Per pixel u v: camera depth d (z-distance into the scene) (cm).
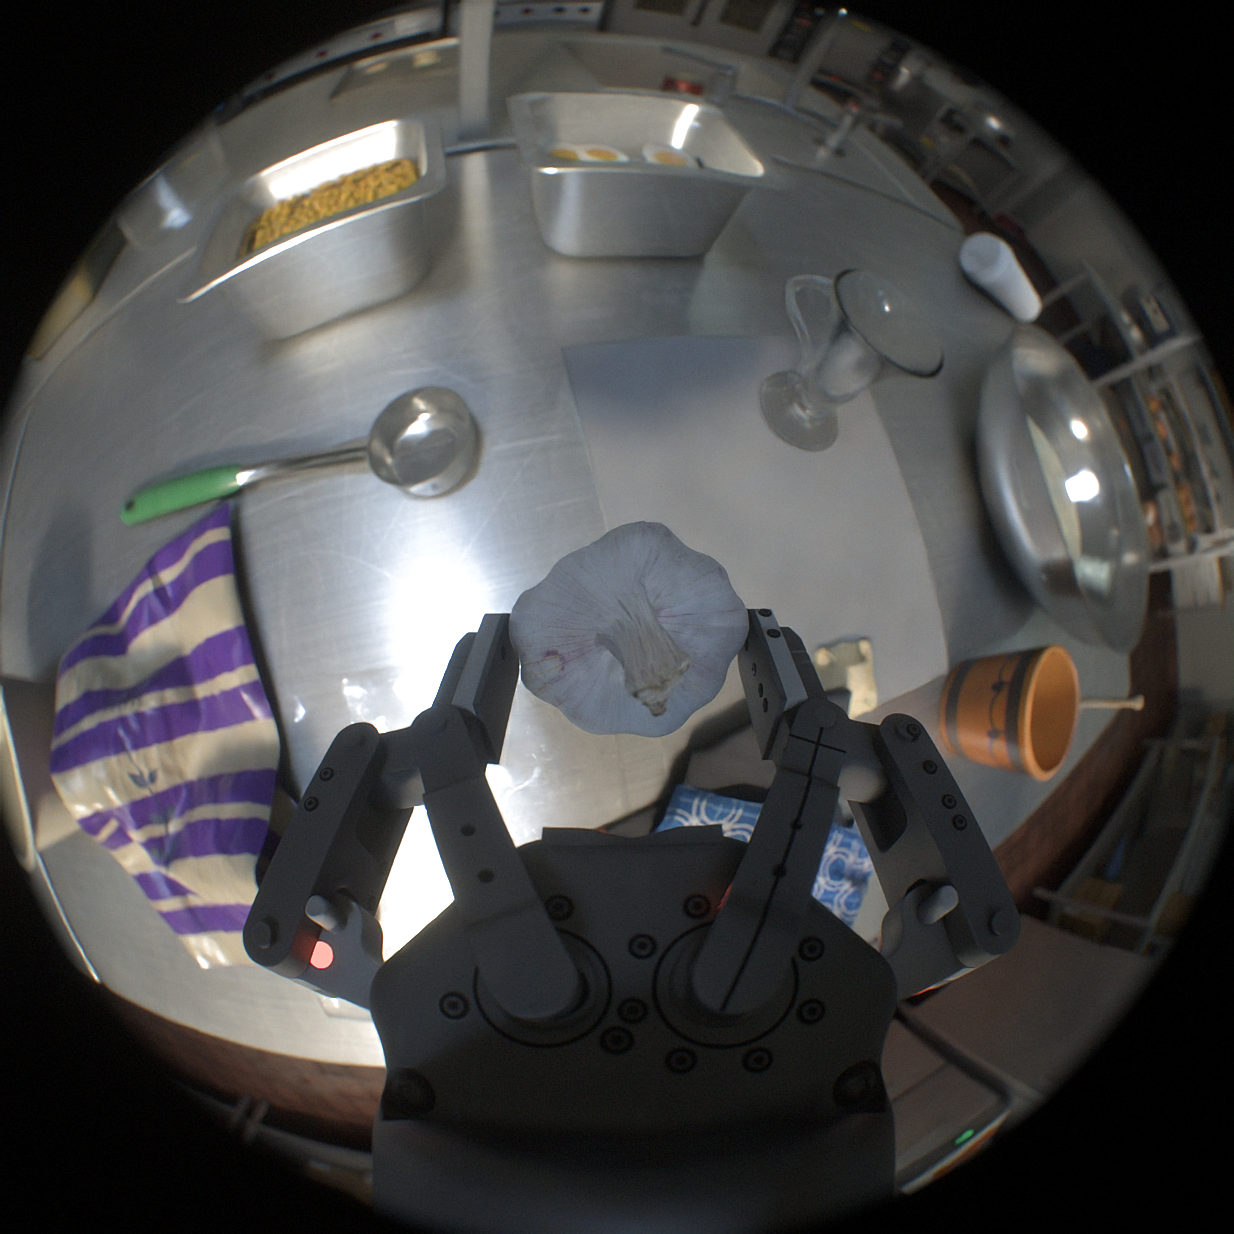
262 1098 67.7
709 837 7.4
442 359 25.1
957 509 30.8
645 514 26.0
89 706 14.2
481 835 6.7
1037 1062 39.6
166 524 20.8
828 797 7.1
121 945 14.4
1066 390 28.2
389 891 21.6
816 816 6.8
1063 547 20.5
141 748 16.1
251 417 22.6
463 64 16.7
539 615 11.3
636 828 24.0
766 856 6.3
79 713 13.6
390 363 24.5
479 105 23.0
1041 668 23.9
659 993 5.1
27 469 15.6
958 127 132.2
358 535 23.4
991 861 5.8
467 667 10.9
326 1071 82.4
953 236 39.5
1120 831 124.1
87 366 18.4
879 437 29.8
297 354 23.5
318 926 5.8
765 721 10.9
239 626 20.2
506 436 25.3
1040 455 32.3
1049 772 20.0
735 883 6.0
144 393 20.6
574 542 25.4
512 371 25.8
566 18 62.5
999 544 29.9
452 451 24.1
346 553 23.2
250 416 22.6
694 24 65.5
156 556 19.6
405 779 9.1
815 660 26.6
